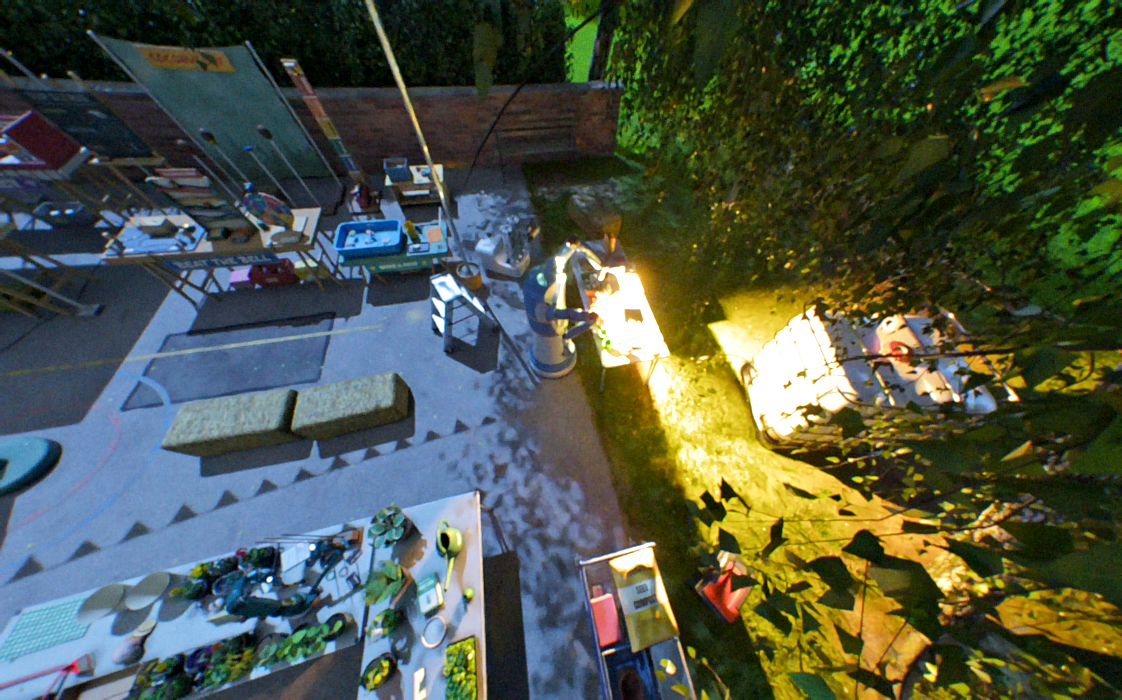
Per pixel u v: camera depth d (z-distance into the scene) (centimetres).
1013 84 37.4
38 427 324.9
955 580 237.9
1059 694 120.1
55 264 391.9
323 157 498.7
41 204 486.4
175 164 515.6
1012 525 39.3
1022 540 37.7
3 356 362.3
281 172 504.6
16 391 342.7
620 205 551.1
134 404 338.2
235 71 410.0
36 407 334.8
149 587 199.6
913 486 107.5
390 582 198.5
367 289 430.1
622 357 303.5
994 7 45.2
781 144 269.8
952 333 192.6
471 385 359.9
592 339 399.3
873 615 265.5
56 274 403.9
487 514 291.8
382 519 207.3
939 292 170.0
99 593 195.2
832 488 314.8
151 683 175.4
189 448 292.0
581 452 323.9
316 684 235.2
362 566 212.0
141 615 199.7
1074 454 44.6
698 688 238.6
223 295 415.5
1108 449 21.8
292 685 235.0
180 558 272.1
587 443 329.0
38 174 407.2
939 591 39.6
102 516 287.2
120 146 416.9
